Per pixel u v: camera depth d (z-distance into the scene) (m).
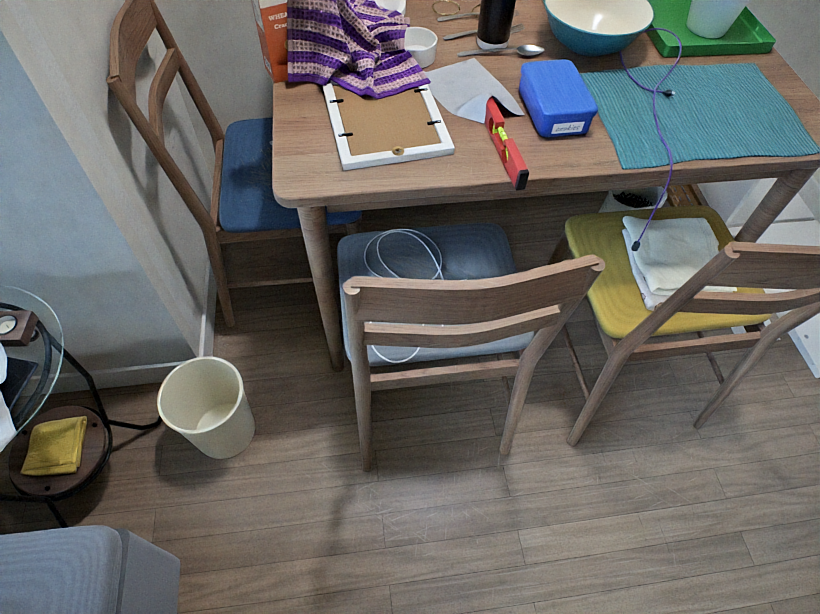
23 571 0.937
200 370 1.405
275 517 1.396
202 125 1.715
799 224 1.972
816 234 1.947
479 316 0.820
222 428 1.309
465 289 0.759
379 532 1.382
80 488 1.287
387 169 1.021
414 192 1.002
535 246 1.905
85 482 1.431
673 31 1.299
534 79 1.084
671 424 1.557
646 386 1.621
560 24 1.157
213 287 1.734
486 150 1.056
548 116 1.032
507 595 1.310
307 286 1.791
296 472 1.460
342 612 1.282
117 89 1.018
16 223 1.039
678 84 1.186
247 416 1.418
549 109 1.033
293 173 1.010
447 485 1.451
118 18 1.114
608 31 1.272
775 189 1.221
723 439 1.535
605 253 1.308
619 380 1.630
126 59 1.107
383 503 1.422
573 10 1.281
